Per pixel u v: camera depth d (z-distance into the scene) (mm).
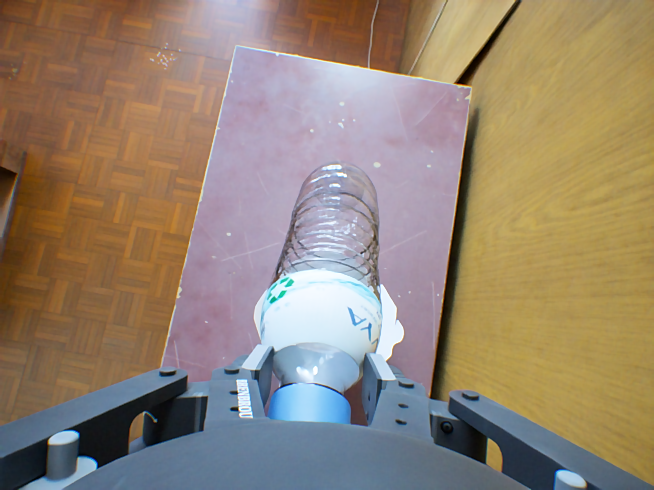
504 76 563
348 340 153
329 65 640
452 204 610
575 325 314
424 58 1072
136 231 1381
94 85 1455
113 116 1439
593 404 280
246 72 636
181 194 1402
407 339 580
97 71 1463
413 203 609
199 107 1449
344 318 155
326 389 139
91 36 1482
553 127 403
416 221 605
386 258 597
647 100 282
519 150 471
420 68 1098
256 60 639
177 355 572
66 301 1343
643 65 292
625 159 293
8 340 1322
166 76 1464
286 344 153
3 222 1356
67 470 70
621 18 327
